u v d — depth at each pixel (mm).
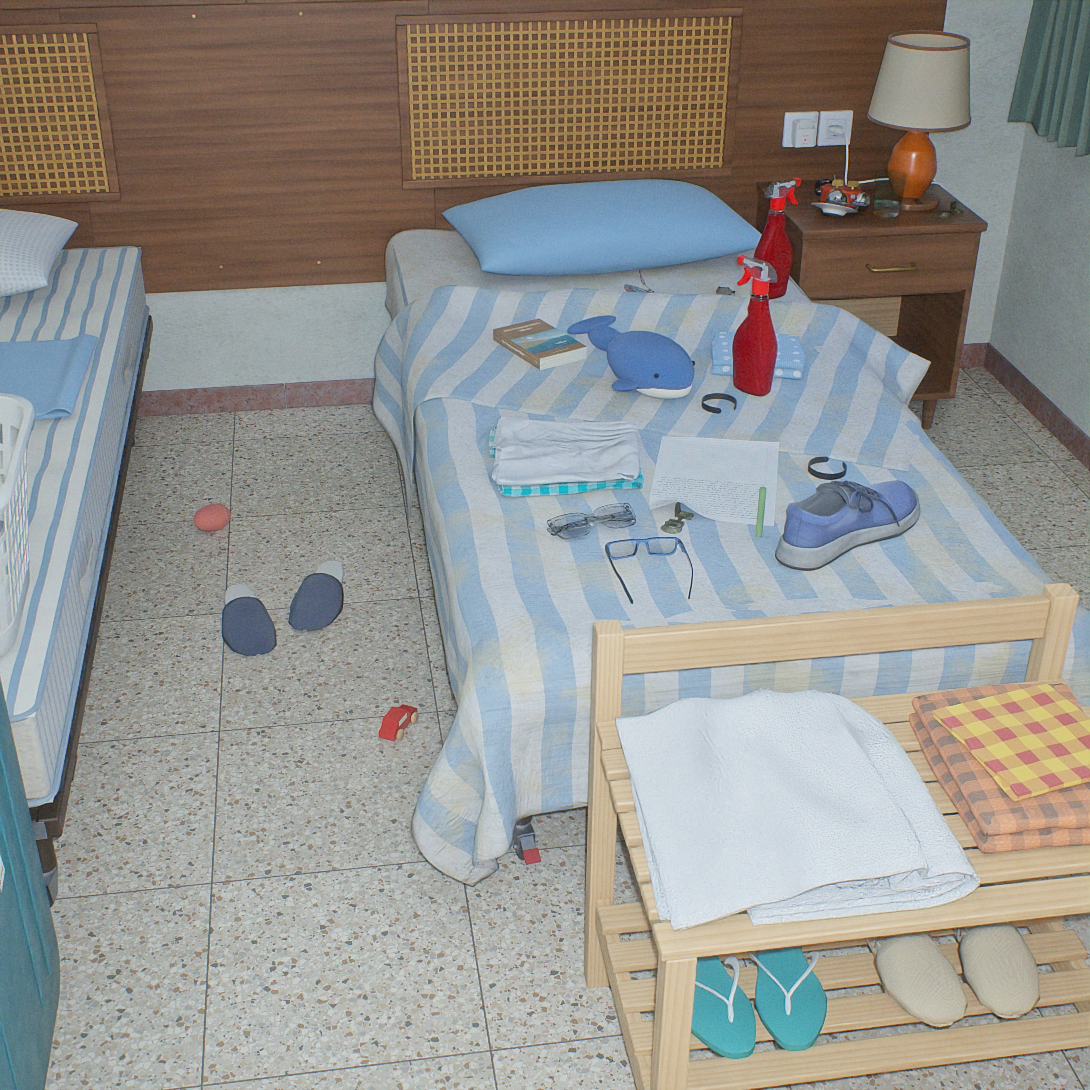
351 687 2848
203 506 3455
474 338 3086
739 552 2351
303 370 3877
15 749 1940
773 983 1942
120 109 3457
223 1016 2153
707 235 3377
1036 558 3280
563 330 3113
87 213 3565
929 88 3410
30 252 3206
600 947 2162
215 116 3498
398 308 3358
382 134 3580
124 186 3547
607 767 1862
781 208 3192
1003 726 1818
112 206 3566
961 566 2319
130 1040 2115
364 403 3941
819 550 2295
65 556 2354
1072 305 3680
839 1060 1852
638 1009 1930
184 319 3757
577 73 3580
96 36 3361
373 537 3338
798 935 1617
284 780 2609
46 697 2100
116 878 2396
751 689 2138
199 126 3504
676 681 2113
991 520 2445
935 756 1848
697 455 2639
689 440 2688
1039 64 3473
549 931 2303
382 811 2541
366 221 3681
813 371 2957
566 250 3299
